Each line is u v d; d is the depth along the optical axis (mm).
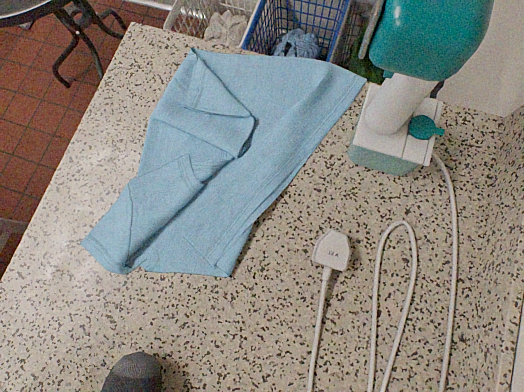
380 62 234
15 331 428
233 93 493
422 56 213
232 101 479
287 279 424
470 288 408
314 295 417
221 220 442
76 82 1576
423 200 439
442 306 405
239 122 477
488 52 624
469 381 361
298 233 438
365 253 426
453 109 468
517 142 412
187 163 465
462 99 681
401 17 198
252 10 1383
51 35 1654
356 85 484
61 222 461
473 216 430
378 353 396
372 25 211
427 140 388
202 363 405
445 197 438
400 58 221
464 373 374
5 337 427
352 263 424
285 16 1354
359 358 396
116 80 514
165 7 1652
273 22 1314
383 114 354
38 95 1570
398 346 397
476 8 191
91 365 412
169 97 485
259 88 492
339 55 1299
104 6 1680
